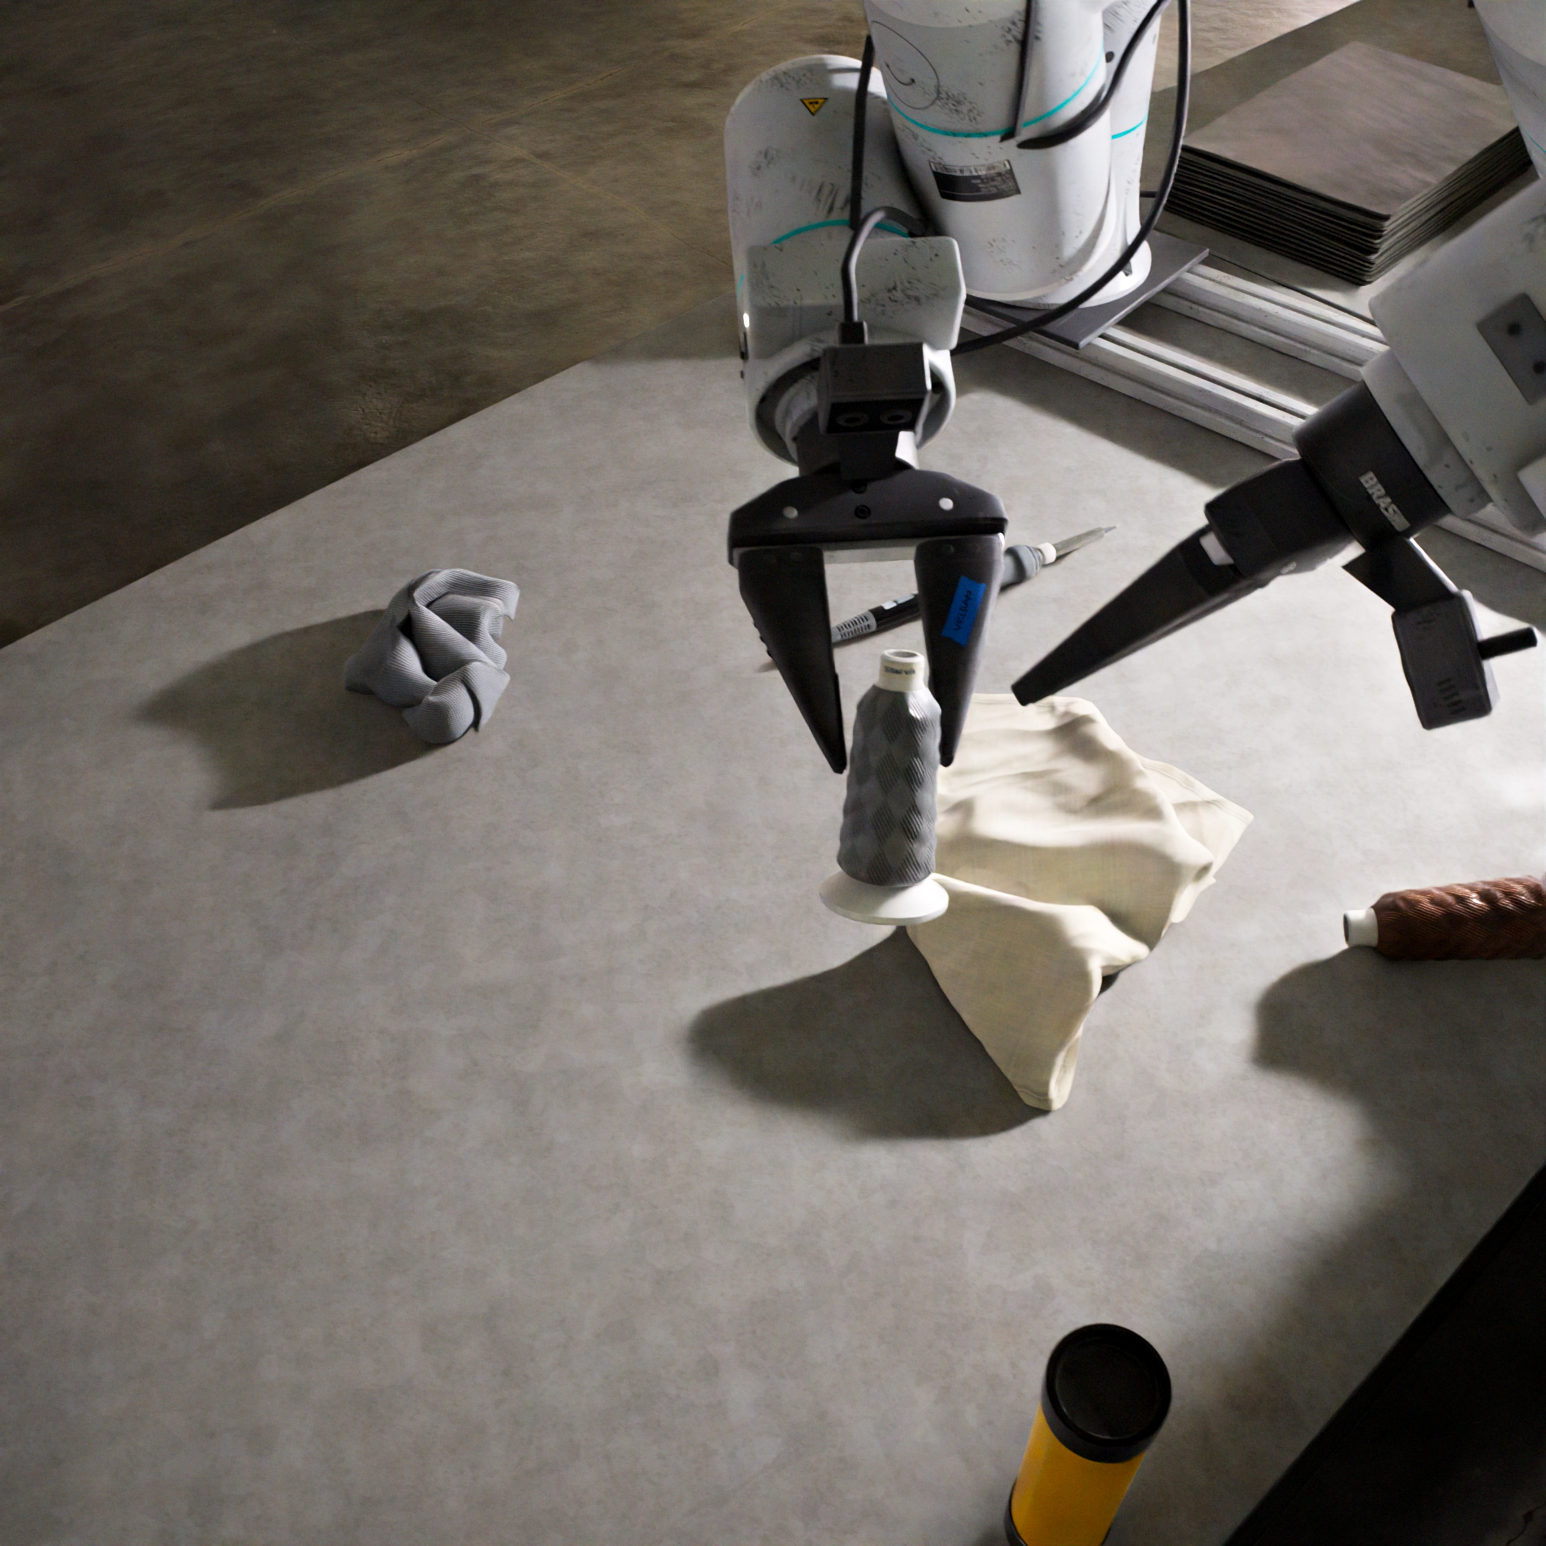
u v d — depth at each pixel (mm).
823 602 633
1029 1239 637
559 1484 575
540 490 1021
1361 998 712
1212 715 847
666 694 878
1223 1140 664
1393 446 473
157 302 2841
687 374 1114
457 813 820
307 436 2495
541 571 961
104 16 3977
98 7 4032
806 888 774
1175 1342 603
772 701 870
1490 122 1225
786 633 626
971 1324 612
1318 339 1073
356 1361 612
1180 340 1119
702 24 3690
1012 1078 683
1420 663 484
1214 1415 581
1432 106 1251
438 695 837
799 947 748
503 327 2708
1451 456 463
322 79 3567
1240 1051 695
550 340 2669
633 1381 602
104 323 2797
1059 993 691
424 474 1041
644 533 983
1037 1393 591
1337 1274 619
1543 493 435
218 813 828
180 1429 594
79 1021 735
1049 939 698
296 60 3663
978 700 861
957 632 627
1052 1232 638
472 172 3162
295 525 1007
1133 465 1013
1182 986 722
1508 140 1215
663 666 894
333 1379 607
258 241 2993
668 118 3305
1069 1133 670
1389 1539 1260
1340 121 1235
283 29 3819
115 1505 574
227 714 882
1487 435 441
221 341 2726
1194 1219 639
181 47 3775
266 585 964
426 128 3332
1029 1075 680
